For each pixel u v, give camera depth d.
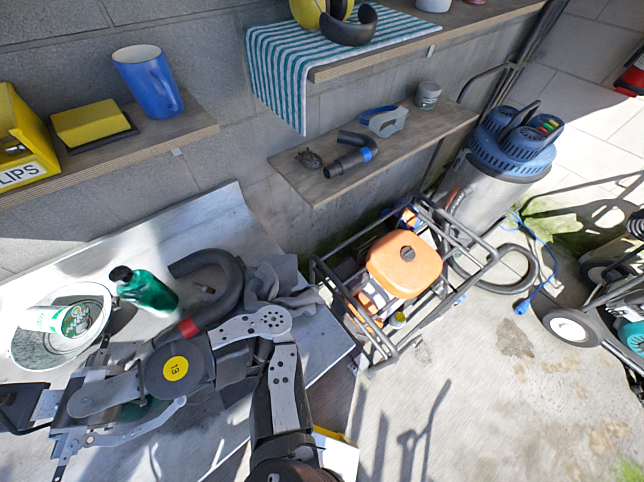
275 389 0.298
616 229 1.586
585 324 1.281
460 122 0.960
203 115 0.478
